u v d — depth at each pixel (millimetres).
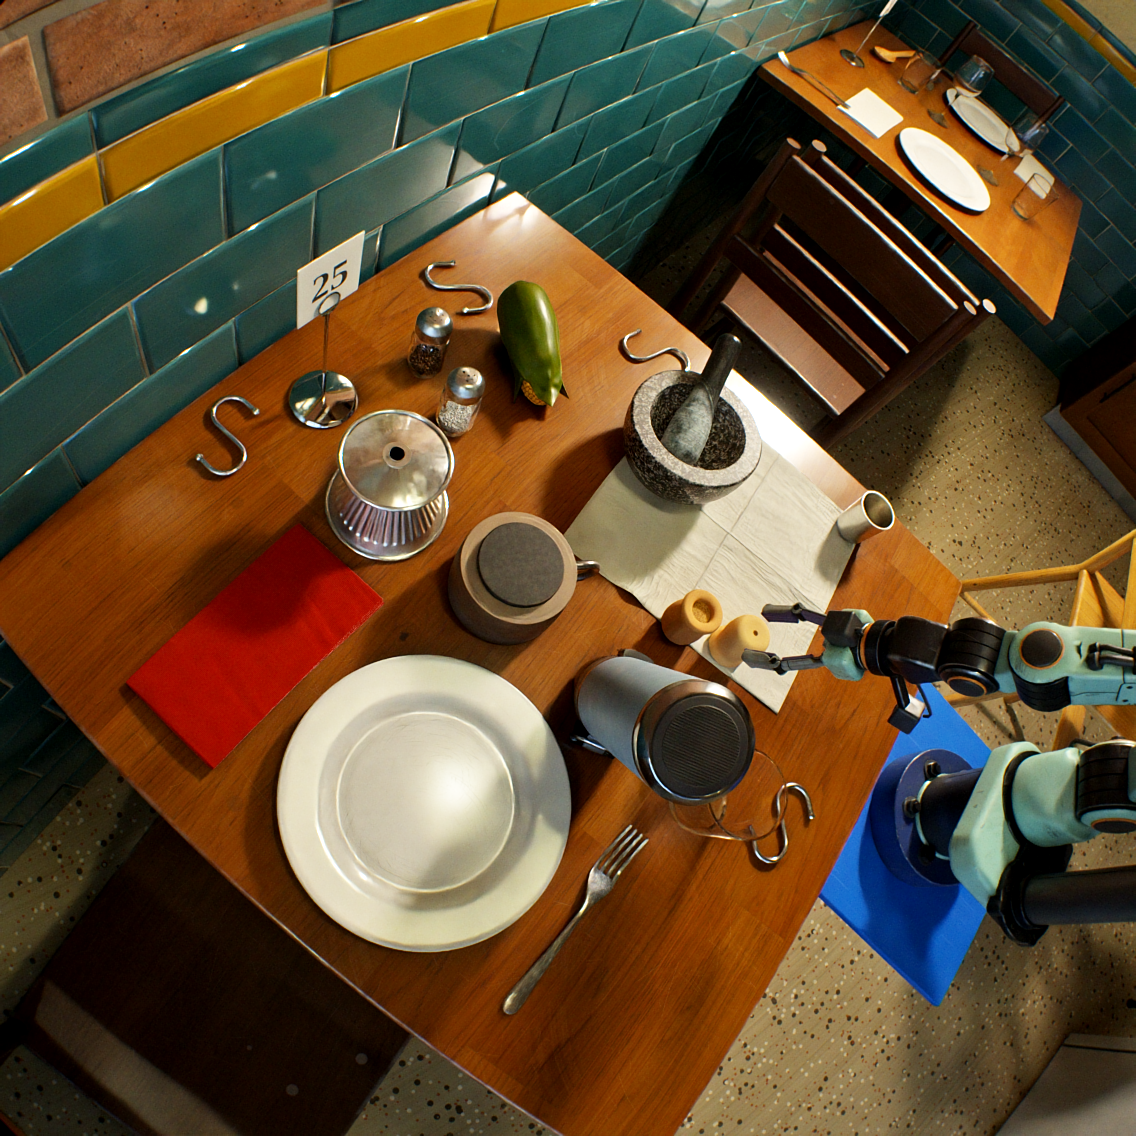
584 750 665
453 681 632
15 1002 927
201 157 455
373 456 605
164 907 728
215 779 553
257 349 712
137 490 617
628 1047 572
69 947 670
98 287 459
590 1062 557
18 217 352
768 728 734
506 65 675
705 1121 1218
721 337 762
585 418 807
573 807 641
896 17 1954
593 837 636
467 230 861
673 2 829
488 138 768
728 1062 1279
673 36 920
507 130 787
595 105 915
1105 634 431
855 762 753
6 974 940
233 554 627
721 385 756
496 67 664
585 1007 575
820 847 702
